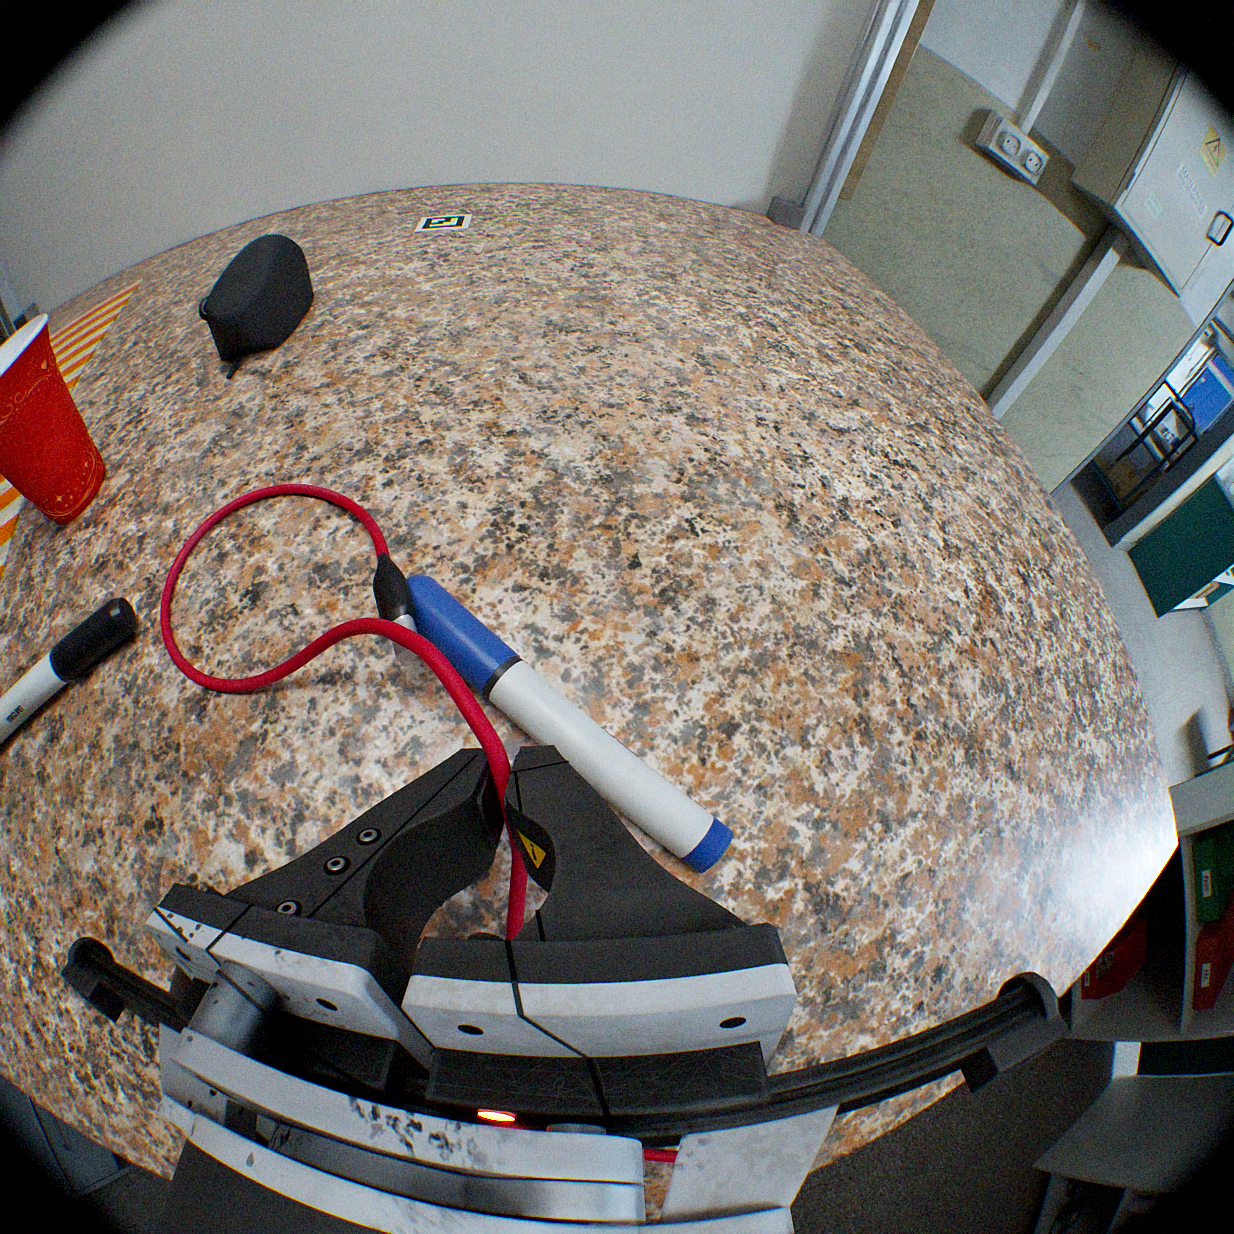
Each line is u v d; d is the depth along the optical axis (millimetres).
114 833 104
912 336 396
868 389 306
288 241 203
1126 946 680
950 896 150
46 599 130
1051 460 1205
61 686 114
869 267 684
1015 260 600
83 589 139
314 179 355
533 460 212
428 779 100
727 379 270
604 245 354
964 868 156
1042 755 188
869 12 193
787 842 154
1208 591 1771
